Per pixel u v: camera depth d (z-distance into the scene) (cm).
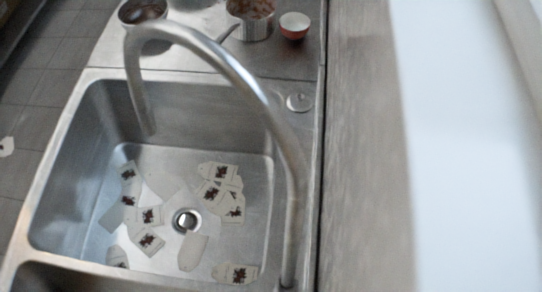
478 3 31.8
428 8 30.8
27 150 211.0
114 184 130.2
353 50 56.1
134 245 118.7
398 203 25.6
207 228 122.9
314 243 84.4
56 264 85.1
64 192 106.8
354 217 43.0
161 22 46.2
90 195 122.2
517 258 19.3
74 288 95.7
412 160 22.7
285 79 118.2
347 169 52.6
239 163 136.2
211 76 118.2
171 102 123.4
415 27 29.3
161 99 122.8
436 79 26.3
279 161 102.8
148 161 135.6
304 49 125.6
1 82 241.0
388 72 32.0
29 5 256.7
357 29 53.1
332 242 61.3
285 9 136.8
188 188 130.4
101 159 128.8
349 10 64.7
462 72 26.8
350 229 44.8
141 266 115.1
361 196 40.0
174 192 129.2
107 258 115.7
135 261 115.9
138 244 118.7
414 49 27.8
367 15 44.9
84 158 117.6
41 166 99.5
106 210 124.8
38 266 87.6
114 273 85.0
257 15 133.8
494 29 29.9
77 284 92.7
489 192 21.5
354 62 54.1
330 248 63.2
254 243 120.7
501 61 27.7
